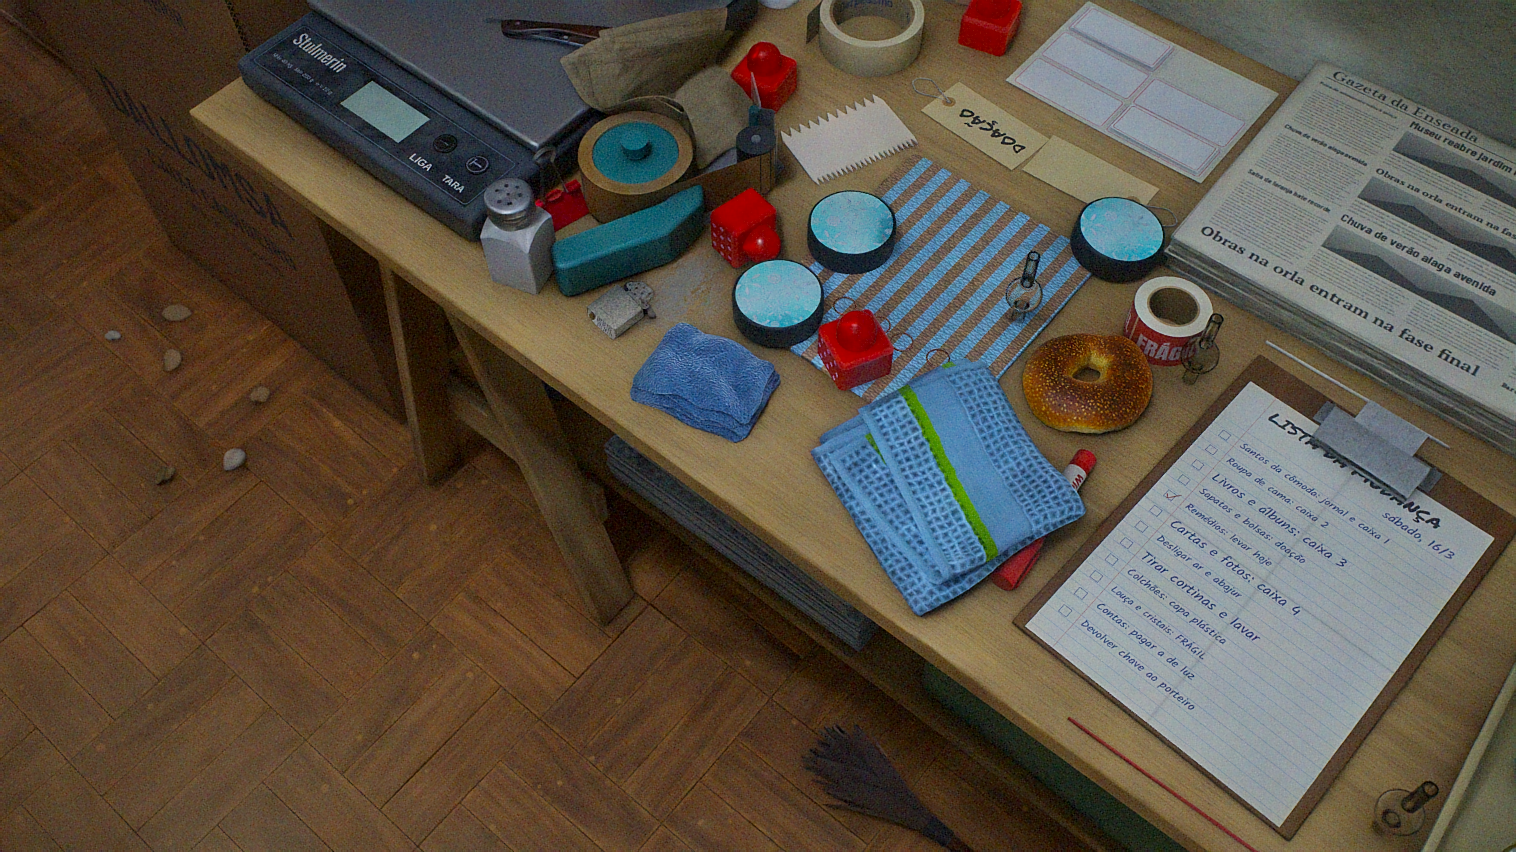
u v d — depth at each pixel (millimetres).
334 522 1870
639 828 1631
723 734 1695
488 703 1722
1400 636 953
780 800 1648
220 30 1378
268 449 1938
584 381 1091
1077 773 1308
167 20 1463
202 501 1891
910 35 1261
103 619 1793
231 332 2055
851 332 1044
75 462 1930
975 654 956
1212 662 945
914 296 1129
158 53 1558
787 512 1022
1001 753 1407
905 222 1175
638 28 1208
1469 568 982
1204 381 1084
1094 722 928
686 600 1798
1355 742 913
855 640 1445
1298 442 1046
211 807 1652
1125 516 1012
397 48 1227
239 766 1680
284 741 1697
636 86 1211
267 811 1648
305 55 1246
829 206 1152
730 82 1247
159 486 1906
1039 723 928
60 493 1901
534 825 1634
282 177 1220
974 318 1116
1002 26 1270
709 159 1216
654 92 1234
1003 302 1125
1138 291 1084
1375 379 1080
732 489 1034
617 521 1866
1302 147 1170
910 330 1110
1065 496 978
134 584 1821
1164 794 899
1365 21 1227
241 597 1808
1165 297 1097
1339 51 1265
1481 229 1116
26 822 1644
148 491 1902
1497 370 1037
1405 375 1055
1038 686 943
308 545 1851
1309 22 1266
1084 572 985
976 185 1204
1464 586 977
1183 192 1196
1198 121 1243
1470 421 1045
